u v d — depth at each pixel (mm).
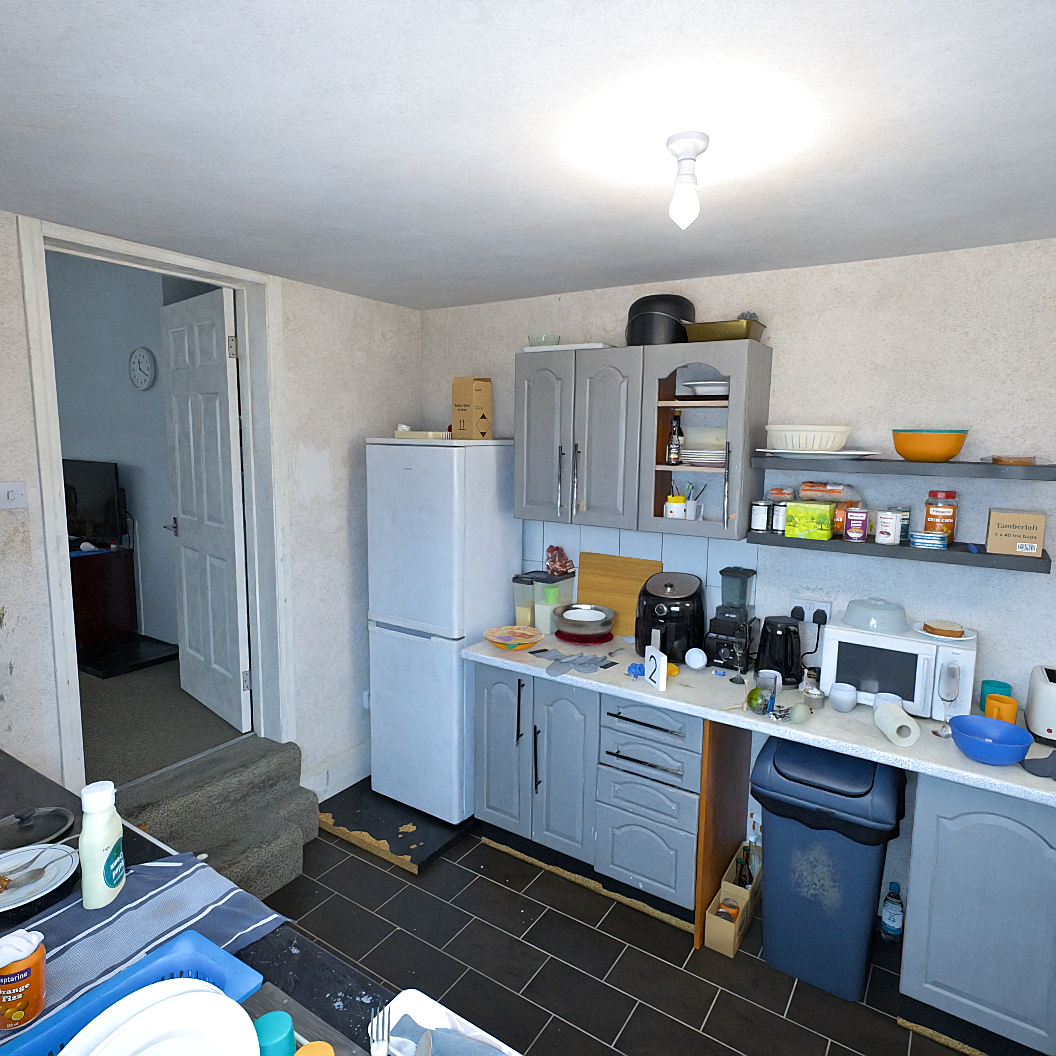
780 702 2363
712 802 2448
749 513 2574
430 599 3006
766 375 2605
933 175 1664
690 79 1221
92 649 4221
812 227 2062
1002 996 1947
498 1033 2103
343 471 3252
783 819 2270
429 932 2512
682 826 2413
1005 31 1082
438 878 2810
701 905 2436
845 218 1979
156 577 4371
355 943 2456
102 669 3881
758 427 2575
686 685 2503
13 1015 1046
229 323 2936
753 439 2533
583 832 2669
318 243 2341
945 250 2307
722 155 1542
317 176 1689
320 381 3096
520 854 2936
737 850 2801
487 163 1588
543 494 2918
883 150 1520
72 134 1479
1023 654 2314
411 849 2925
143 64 1173
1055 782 1858
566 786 2692
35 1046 945
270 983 1144
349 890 2732
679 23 1059
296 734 3154
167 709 3444
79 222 2176
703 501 2845
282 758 3003
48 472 2216
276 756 2991
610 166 1601
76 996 1114
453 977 2311
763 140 1467
